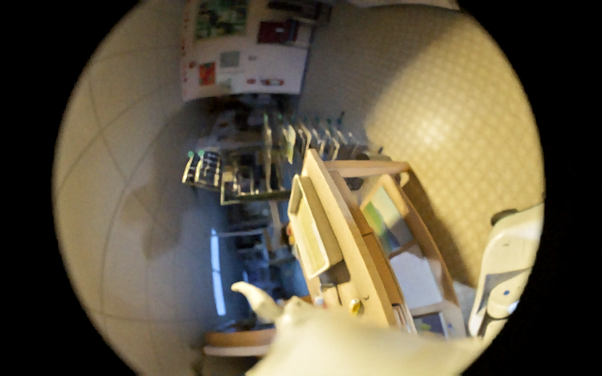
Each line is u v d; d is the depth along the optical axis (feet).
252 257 25.659
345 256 1.484
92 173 1.129
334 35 4.160
